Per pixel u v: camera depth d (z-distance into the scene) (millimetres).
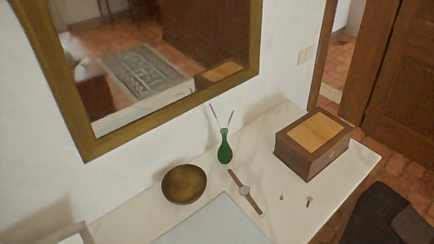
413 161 2362
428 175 2243
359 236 1632
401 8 1984
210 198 1017
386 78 2268
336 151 1143
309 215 972
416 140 2270
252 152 1195
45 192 768
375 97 2405
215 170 1117
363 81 2461
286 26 1221
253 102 1296
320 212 981
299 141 1088
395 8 2038
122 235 896
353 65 2475
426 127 2175
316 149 1058
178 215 961
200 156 1172
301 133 1123
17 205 734
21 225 767
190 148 1123
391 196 1852
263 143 1238
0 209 714
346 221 1442
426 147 2226
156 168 1037
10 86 607
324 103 2979
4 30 561
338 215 1204
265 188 1056
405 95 2210
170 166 1086
